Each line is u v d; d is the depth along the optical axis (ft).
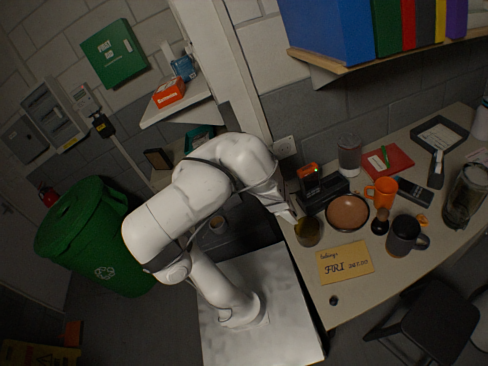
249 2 1.588
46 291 4.979
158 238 1.009
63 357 3.554
